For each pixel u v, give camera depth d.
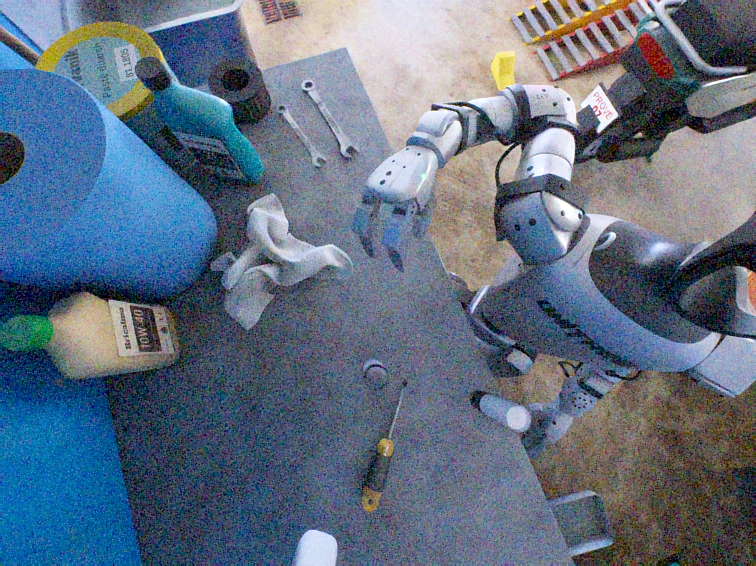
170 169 0.463
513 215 0.365
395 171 0.363
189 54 0.759
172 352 0.484
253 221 0.523
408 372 0.528
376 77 1.732
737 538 1.272
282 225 0.547
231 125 0.460
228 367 0.517
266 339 0.531
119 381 0.505
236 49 0.791
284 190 0.596
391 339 0.540
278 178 0.601
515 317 0.463
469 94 1.733
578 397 0.587
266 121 0.629
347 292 0.555
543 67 1.802
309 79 0.657
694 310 0.258
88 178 0.308
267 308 0.543
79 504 0.396
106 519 0.423
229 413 0.501
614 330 0.335
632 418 1.369
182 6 0.958
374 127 0.637
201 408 0.501
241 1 0.700
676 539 1.263
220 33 0.738
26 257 0.292
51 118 0.322
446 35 1.825
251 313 0.526
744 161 1.717
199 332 0.528
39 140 0.315
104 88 0.436
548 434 0.620
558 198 0.330
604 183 1.640
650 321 0.312
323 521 0.472
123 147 0.343
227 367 0.517
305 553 0.376
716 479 1.323
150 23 0.938
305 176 0.604
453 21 1.853
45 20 0.663
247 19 1.790
